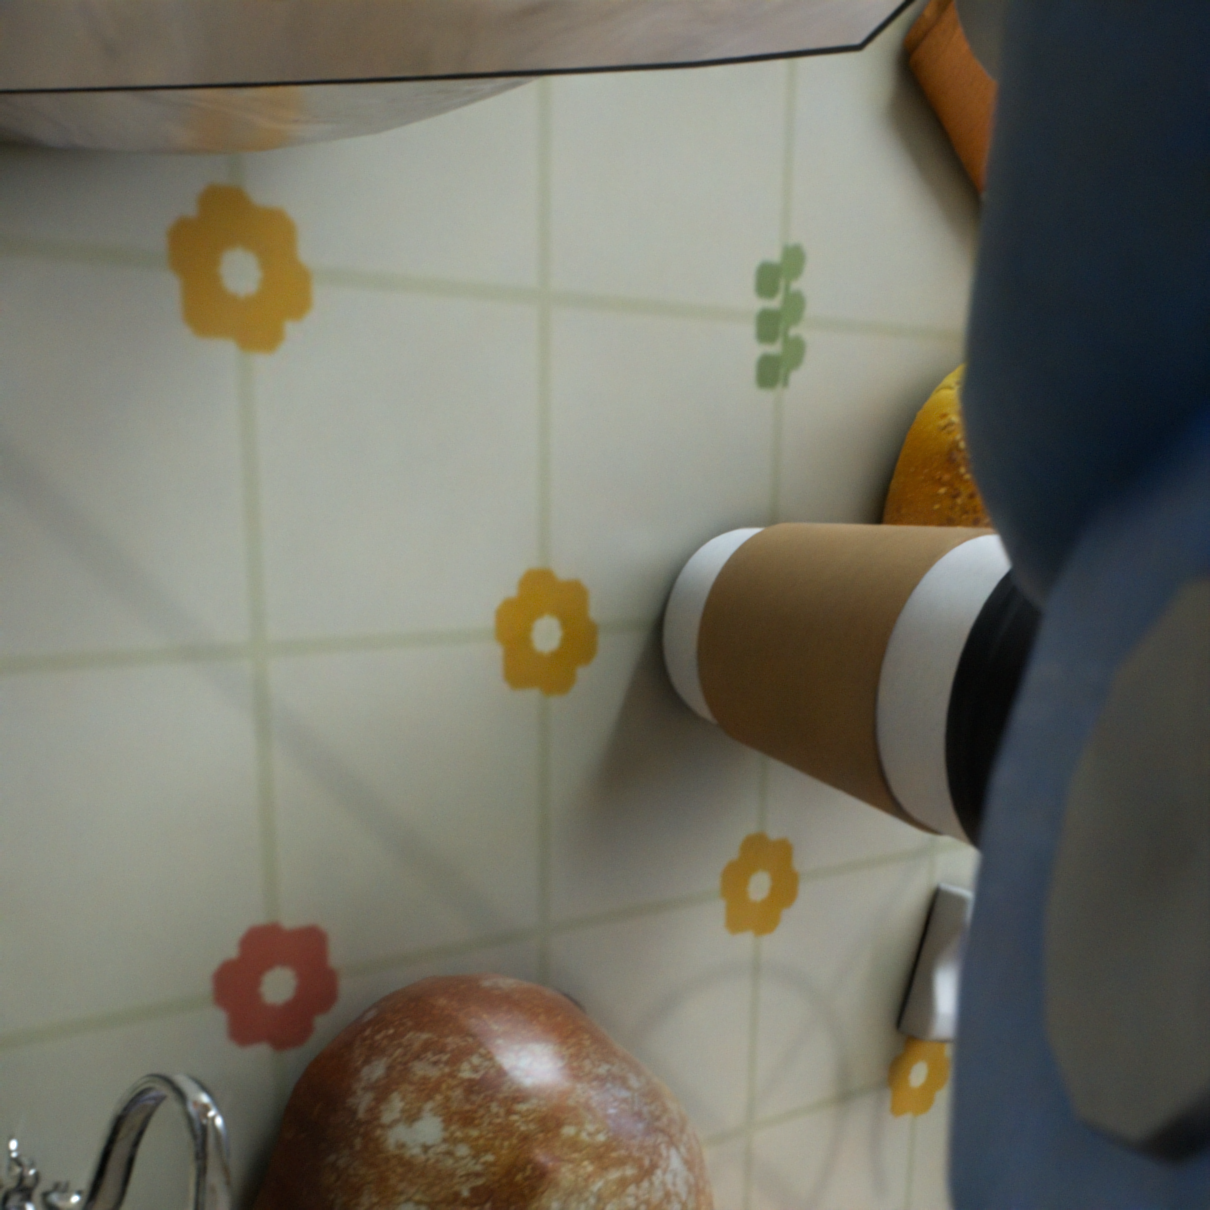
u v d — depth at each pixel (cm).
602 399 38.6
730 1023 46.5
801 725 38.0
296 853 36.1
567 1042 37.1
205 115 23.3
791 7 15.5
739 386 41.2
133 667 32.7
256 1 20.7
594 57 16.6
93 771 32.7
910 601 35.9
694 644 40.3
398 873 38.0
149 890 34.0
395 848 37.7
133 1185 35.4
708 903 44.8
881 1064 51.4
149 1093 25.5
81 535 31.4
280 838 35.7
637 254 38.3
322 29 19.8
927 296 44.8
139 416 31.6
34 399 30.3
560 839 40.9
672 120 38.0
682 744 42.8
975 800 35.0
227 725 34.3
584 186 36.9
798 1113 49.4
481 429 36.6
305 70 20.0
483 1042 36.2
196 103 22.8
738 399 41.3
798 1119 49.4
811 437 43.2
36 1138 33.7
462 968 39.8
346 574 35.3
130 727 32.9
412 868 38.2
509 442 37.2
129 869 33.6
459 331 35.7
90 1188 26.0
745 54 15.2
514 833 39.9
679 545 41.2
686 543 41.3
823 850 47.3
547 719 39.7
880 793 37.2
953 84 42.8
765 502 42.7
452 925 39.3
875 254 43.2
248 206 32.0
